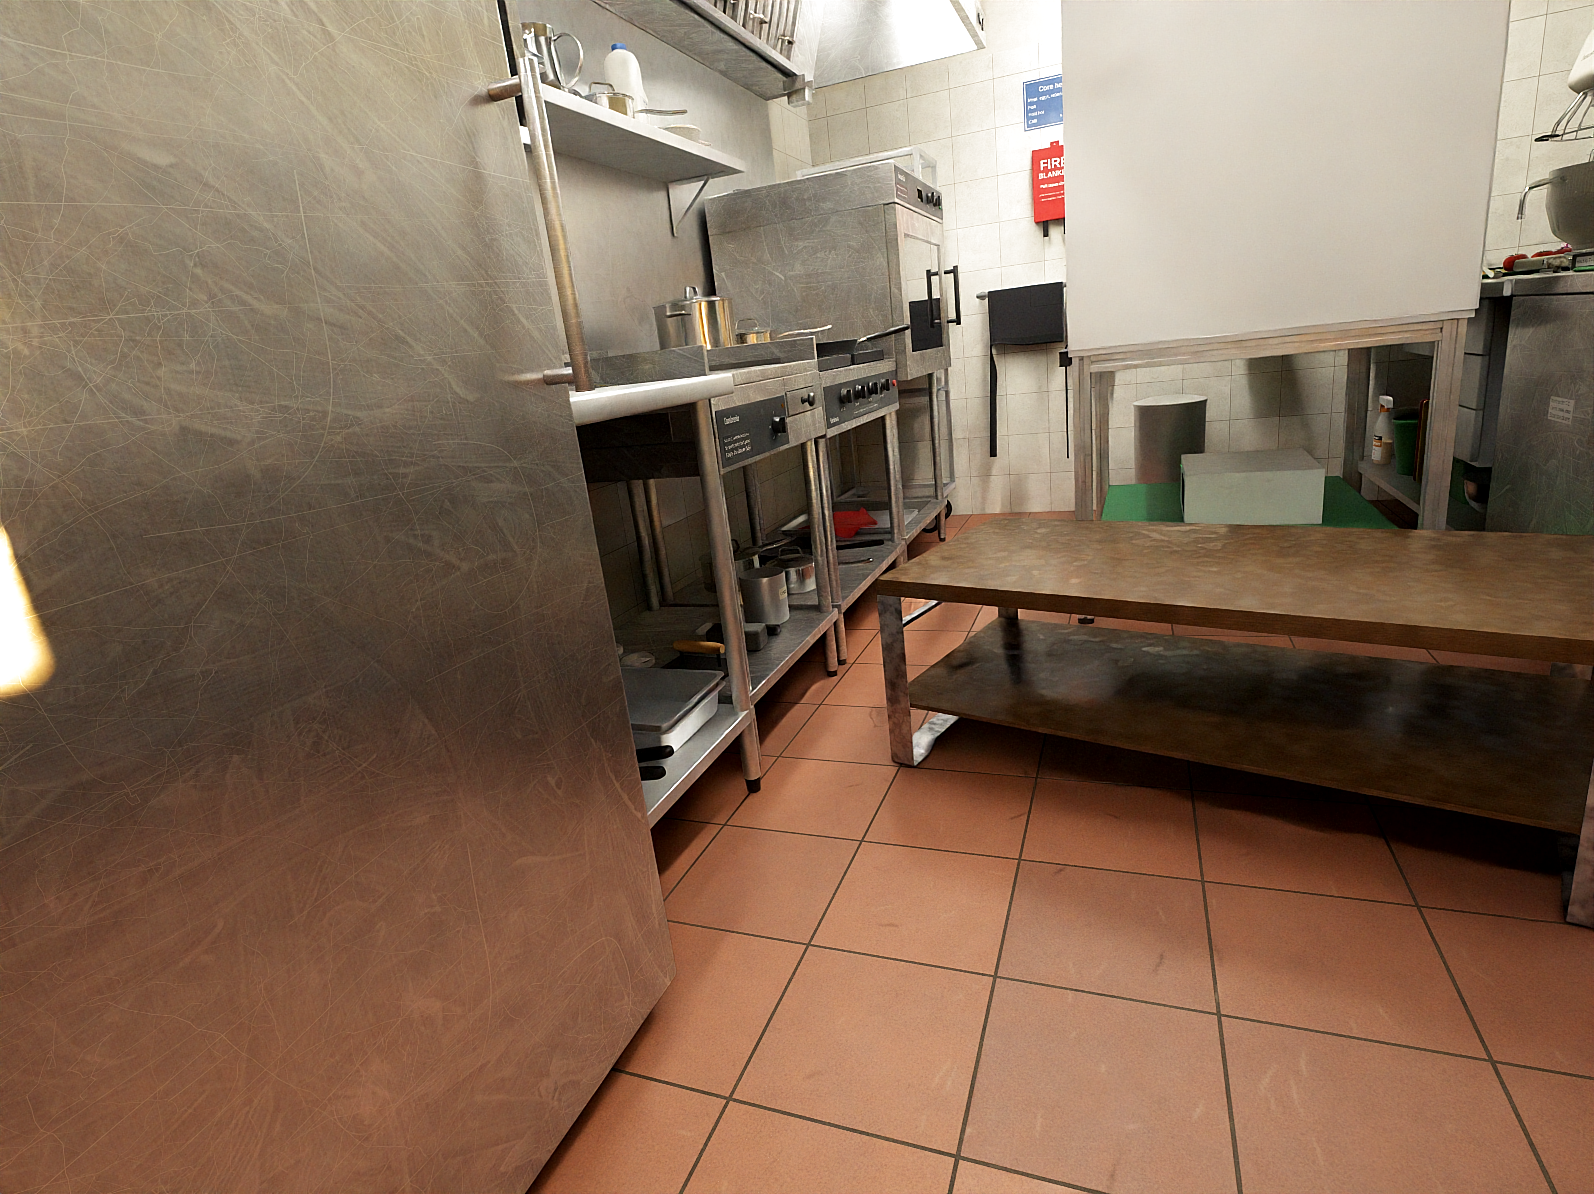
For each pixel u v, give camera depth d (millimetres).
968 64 3771
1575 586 1289
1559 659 1127
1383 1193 886
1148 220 2219
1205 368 3798
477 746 877
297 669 688
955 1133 1007
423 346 810
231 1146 638
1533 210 3236
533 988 959
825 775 1886
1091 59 2159
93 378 553
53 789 533
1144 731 1580
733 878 1552
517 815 934
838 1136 1021
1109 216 2250
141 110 580
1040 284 3868
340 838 725
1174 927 1300
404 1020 789
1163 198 2192
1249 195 2120
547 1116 982
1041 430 4135
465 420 861
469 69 866
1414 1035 1066
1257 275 2165
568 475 1017
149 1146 585
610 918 1100
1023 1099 1041
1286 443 3772
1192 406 3586
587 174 2429
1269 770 1403
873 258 2889
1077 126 2215
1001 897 1414
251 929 652
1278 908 1314
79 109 546
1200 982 1189
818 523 2314
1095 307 2329
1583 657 1112
